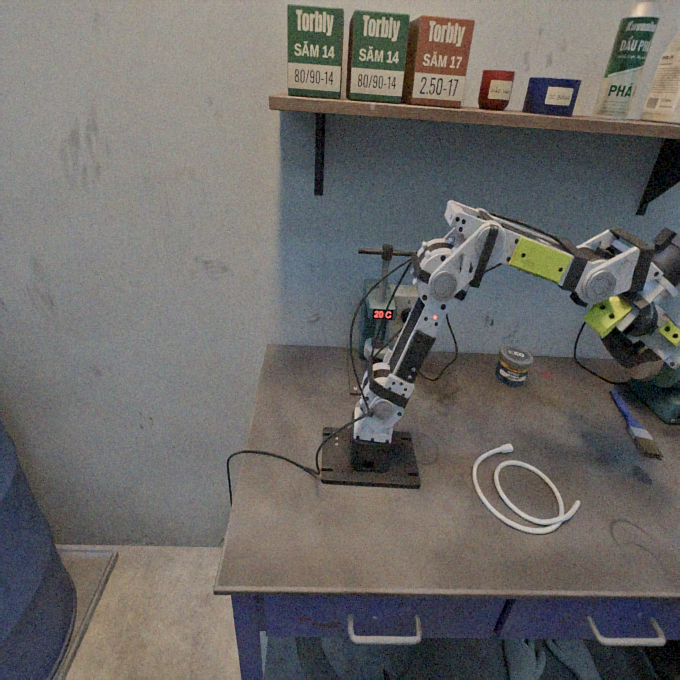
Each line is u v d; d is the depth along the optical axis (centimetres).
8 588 97.8
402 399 66.7
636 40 71.3
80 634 124.9
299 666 108.9
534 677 108.4
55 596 117.0
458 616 63.7
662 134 71.8
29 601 104.2
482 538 66.2
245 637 66.6
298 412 88.5
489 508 70.5
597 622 65.5
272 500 69.7
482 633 66.2
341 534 65.2
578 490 75.7
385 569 61.0
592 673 109.9
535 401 97.1
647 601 62.9
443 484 74.8
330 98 70.2
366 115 69.3
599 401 98.7
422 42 66.6
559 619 64.8
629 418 92.1
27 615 104.6
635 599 60.4
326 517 67.6
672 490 77.1
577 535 67.8
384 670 108.3
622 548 66.4
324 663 109.1
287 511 68.1
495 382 102.4
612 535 68.2
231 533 64.2
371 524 67.1
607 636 67.6
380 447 71.7
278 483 72.7
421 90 69.9
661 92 77.6
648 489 76.9
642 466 81.8
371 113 69.2
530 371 107.6
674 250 53.6
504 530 67.7
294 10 64.6
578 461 81.8
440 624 64.6
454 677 109.0
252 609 62.8
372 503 70.5
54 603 116.3
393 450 79.6
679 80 74.2
